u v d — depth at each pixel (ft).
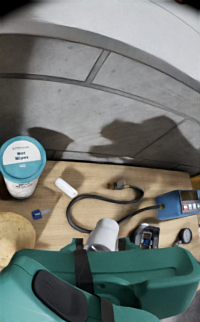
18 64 0.552
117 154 1.627
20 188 0.984
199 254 2.016
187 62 0.570
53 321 0.188
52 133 1.154
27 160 0.882
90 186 1.602
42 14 0.324
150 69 0.680
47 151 1.402
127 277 0.490
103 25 0.409
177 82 0.758
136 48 0.520
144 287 0.402
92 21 0.389
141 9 0.339
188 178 2.259
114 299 0.421
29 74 0.626
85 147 1.425
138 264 0.539
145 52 0.539
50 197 1.420
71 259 0.567
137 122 1.136
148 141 1.421
